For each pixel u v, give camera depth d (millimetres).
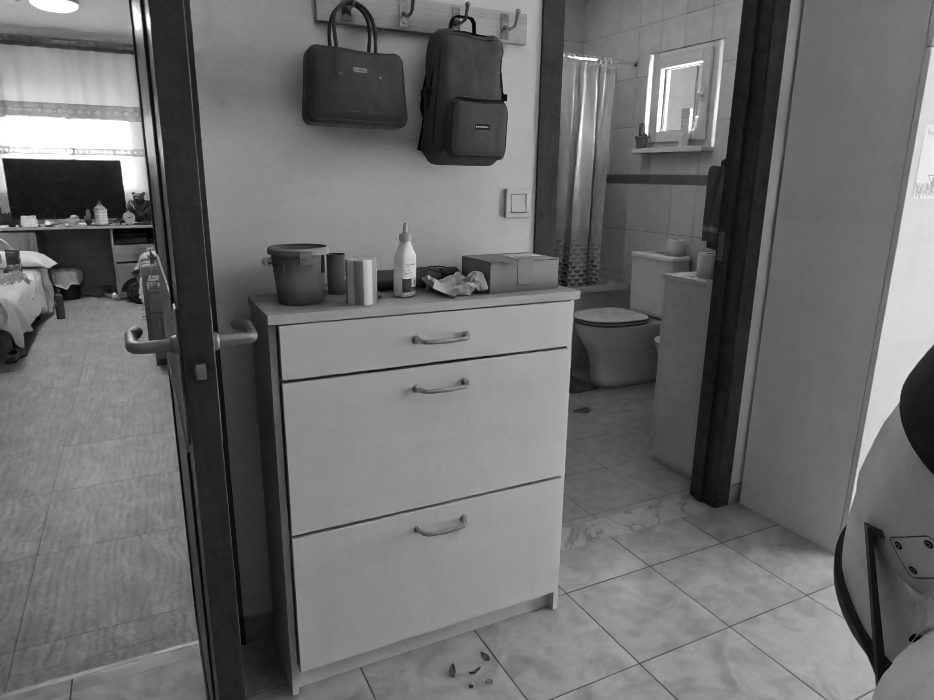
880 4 1917
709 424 2505
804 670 1703
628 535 2341
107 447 3032
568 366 1722
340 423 1467
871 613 295
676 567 2151
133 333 837
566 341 1700
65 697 1584
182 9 691
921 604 274
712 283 2439
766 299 2377
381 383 1489
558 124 1831
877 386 2077
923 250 2017
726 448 2487
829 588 2049
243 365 1602
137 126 6629
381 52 1576
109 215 6469
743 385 2460
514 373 1649
